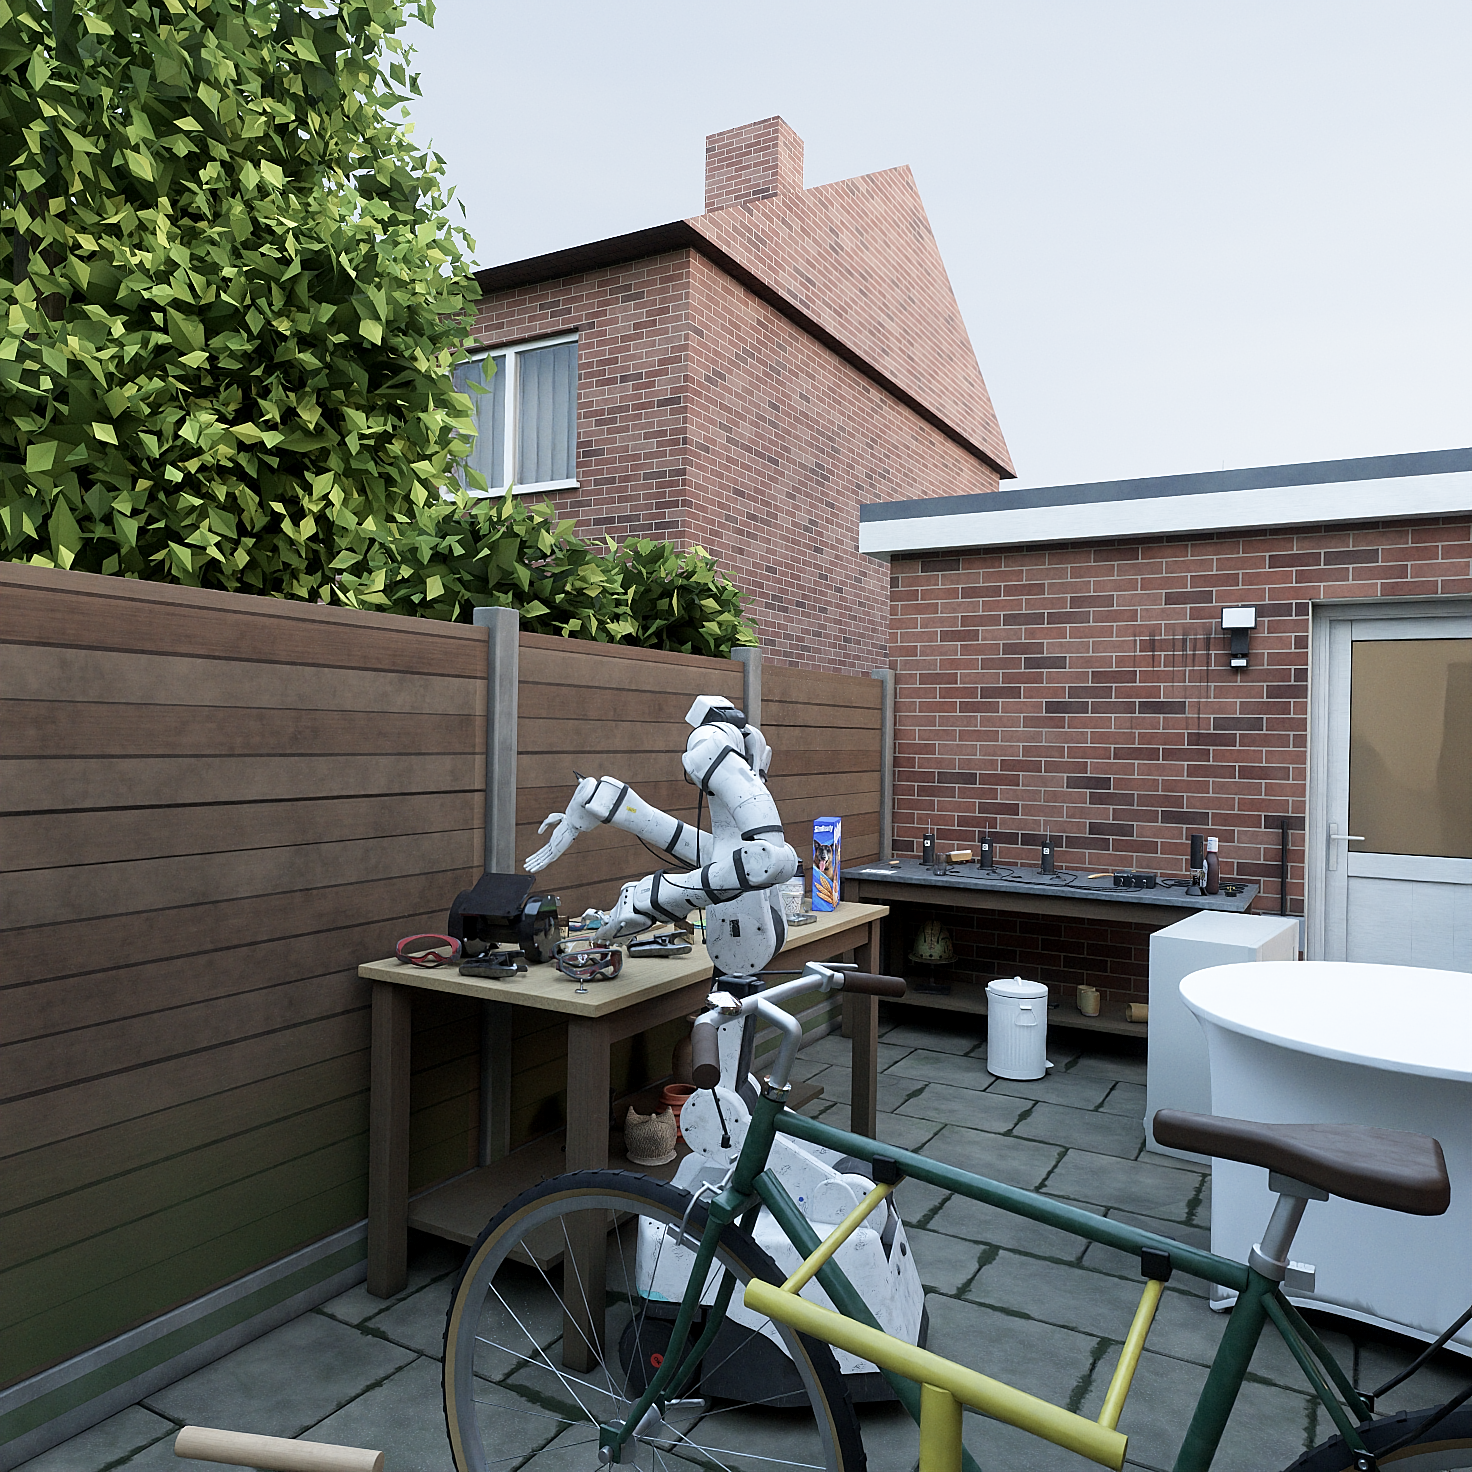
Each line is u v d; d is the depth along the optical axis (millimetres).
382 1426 2306
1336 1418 1082
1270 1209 2745
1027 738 5684
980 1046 5233
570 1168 2530
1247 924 4204
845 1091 4536
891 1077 4734
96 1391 2290
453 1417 1670
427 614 4032
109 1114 2314
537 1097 3517
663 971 2827
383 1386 2445
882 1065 4905
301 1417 2330
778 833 2278
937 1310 2813
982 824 5795
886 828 5963
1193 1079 3844
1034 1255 3120
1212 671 5256
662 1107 3458
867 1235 2391
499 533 4063
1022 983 4823
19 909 2153
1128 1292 2923
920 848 5961
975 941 5808
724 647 5299
